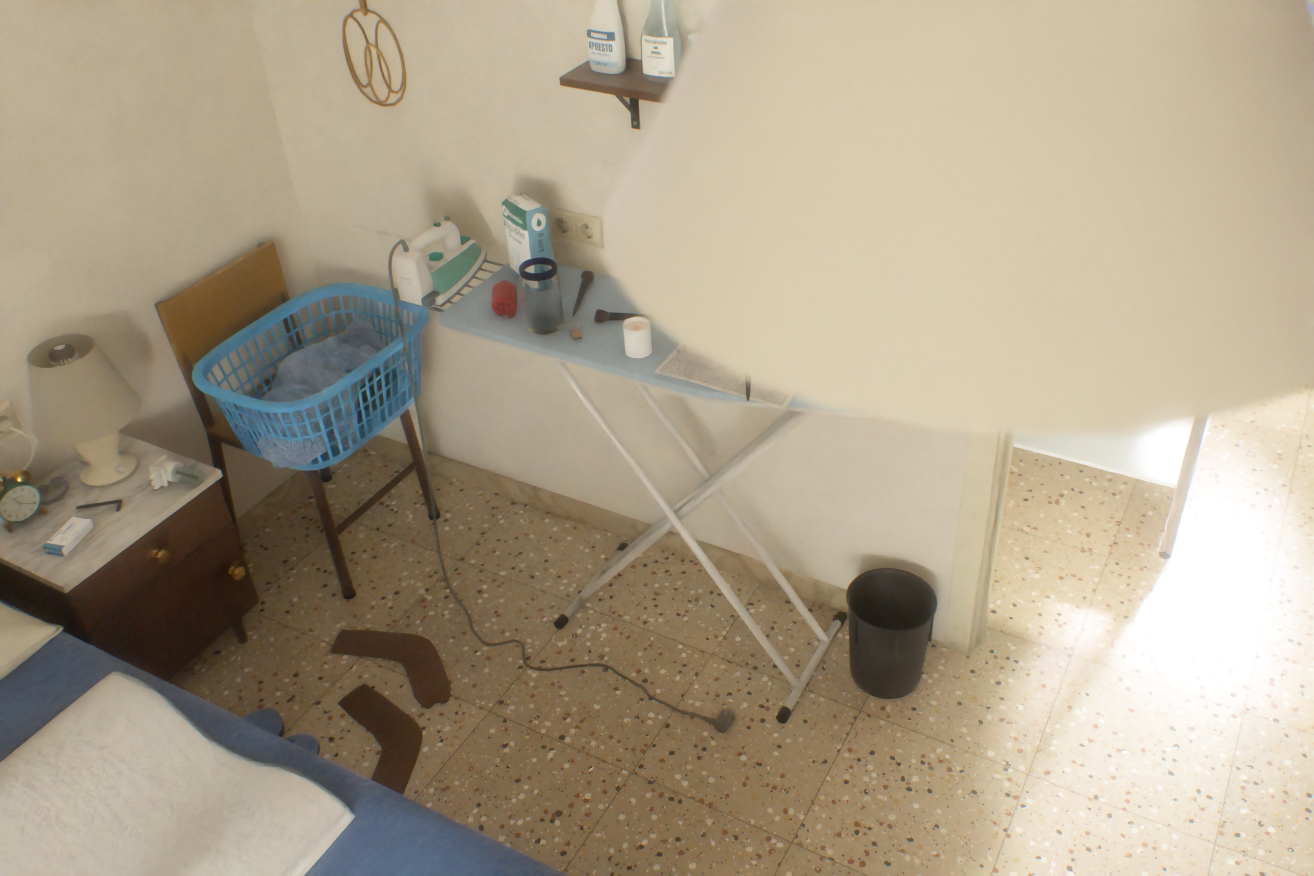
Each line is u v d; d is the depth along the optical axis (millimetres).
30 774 1995
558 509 3457
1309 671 2892
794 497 2989
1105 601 3108
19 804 1951
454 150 2914
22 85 2517
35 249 2642
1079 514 3389
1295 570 3176
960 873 2487
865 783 2674
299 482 3567
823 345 368
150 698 2146
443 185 2995
